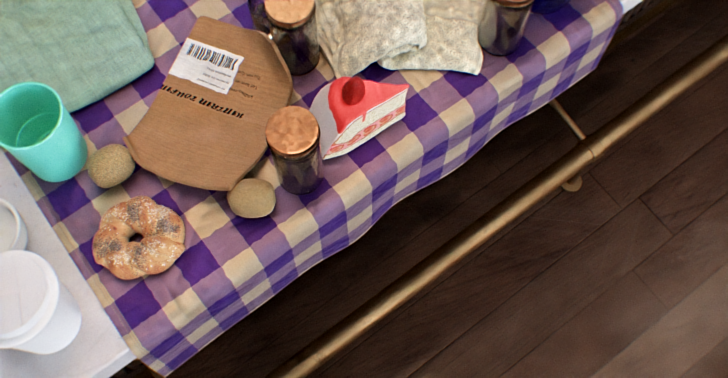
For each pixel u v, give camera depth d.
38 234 0.860
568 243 1.972
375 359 1.874
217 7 0.960
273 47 0.869
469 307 1.916
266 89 0.908
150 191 0.876
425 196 2.018
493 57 0.932
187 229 0.860
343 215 0.895
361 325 1.679
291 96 0.898
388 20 0.886
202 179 0.845
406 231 1.986
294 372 1.643
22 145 0.868
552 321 1.903
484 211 2.003
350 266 1.954
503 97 0.931
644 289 1.929
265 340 1.891
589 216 1.997
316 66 0.930
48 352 0.804
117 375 1.661
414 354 1.877
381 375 1.860
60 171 0.856
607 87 2.125
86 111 0.911
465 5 0.938
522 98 0.986
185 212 0.867
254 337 1.894
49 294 0.732
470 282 1.938
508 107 0.978
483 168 2.045
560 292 1.928
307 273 1.949
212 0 0.964
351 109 0.834
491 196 2.017
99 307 0.831
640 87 2.125
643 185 2.025
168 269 0.844
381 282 1.940
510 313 1.911
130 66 0.908
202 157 0.869
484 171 2.042
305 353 1.657
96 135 0.900
